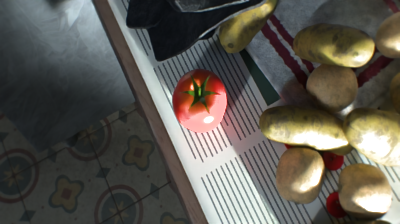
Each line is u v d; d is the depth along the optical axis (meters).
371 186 0.467
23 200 1.225
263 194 0.505
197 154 0.519
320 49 0.487
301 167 0.472
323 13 0.569
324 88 0.499
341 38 0.474
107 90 1.036
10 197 1.227
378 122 0.459
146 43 0.561
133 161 1.256
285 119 0.477
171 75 0.548
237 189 0.506
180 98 0.494
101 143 1.272
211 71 0.508
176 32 0.556
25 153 1.263
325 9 0.571
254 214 0.498
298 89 0.538
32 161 1.257
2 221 1.208
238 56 0.556
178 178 0.511
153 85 0.544
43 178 1.242
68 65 0.892
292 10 0.571
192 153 0.519
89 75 0.954
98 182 1.239
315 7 0.572
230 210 0.499
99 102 1.060
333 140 0.482
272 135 0.481
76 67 0.910
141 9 0.563
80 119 1.077
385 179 0.475
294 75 0.544
